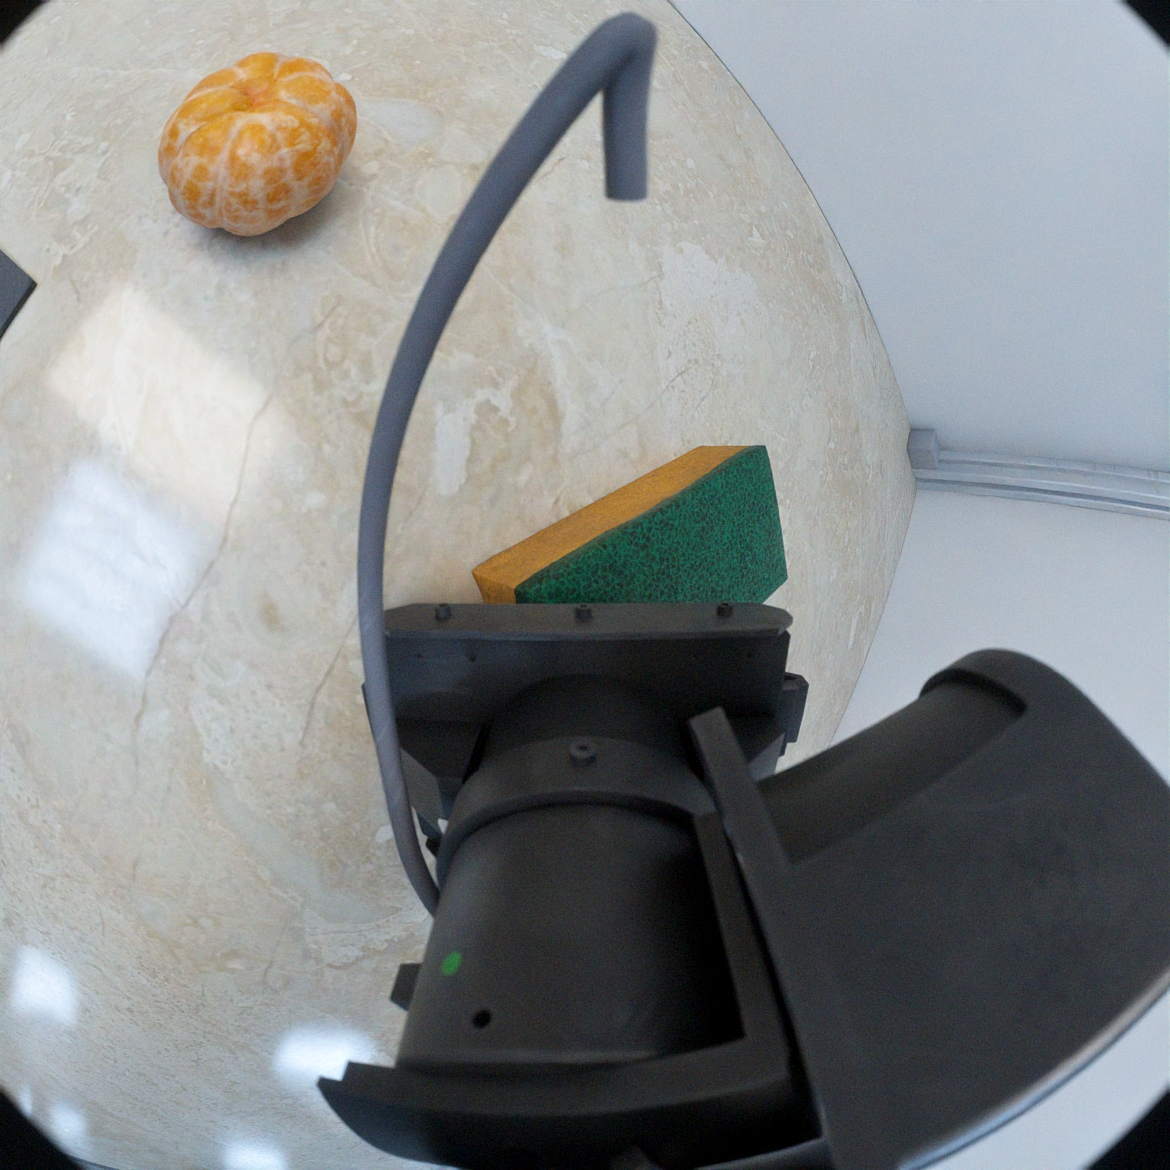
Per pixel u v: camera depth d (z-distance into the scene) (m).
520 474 0.199
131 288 0.093
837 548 0.391
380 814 0.179
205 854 0.131
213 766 0.135
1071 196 0.150
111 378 0.097
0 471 0.073
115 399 0.099
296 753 0.156
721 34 0.207
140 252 0.090
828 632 0.404
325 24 0.093
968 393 0.400
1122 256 0.150
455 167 0.153
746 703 0.129
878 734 0.060
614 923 0.053
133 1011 0.091
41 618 0.089
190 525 0.125
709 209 0.244
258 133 0.070
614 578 0.176
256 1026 0.136
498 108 0.155
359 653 0.168
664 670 0.126
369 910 0.178
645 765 0.087
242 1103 0.117
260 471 0.138
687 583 0.200
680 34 0.205
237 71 0.057
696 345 0.250
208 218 0.086
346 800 0.170
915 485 0.535
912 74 0.159
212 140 0.063
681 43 0.208
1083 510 0.348
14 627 0.081
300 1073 0.148
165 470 0.116
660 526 0.186
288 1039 0.147
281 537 0.146
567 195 0.187
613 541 0.174
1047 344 0.279
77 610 0.099
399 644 0.125
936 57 0.133
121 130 0.063
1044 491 0.387
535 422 0.199
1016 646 0.361
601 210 0.199
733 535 0.215
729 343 0.267
